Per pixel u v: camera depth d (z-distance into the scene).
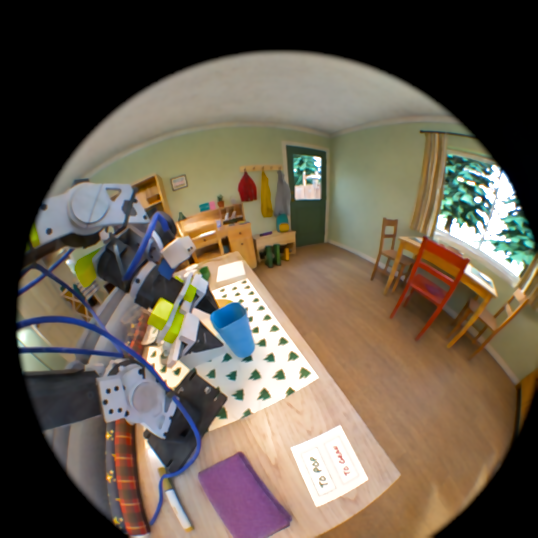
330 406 0.244
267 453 0.191
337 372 1.005
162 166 1.016
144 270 0.132
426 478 0.319
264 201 1.986
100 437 0.128
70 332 1.052
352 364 1.034
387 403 0.772
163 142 0.773
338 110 0.702
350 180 1.809
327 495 0.127
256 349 0.354
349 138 1.254
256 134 1.217
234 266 0.668
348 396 0.865
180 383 0.280
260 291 0.532
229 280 0.587
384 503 0.313
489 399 0.415
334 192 2.264
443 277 0.690
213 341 0.203
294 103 0.659
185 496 0.115
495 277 0.531
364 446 0.178
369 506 0.329
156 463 0.149
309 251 2.741
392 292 1.602
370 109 0.519
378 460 0.153
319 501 0.122
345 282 1.852
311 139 1.477
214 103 0.487
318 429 0.216
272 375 0.303
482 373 0.610
